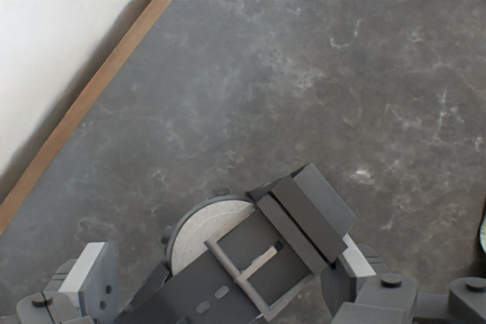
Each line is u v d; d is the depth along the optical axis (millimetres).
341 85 373
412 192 361
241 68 376
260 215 139
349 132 368
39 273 354
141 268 354
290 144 367
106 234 358
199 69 376
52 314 109
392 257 354
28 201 362
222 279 136
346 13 382
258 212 139
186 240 193
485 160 364
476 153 365
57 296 117
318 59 377
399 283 116
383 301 110
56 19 326
